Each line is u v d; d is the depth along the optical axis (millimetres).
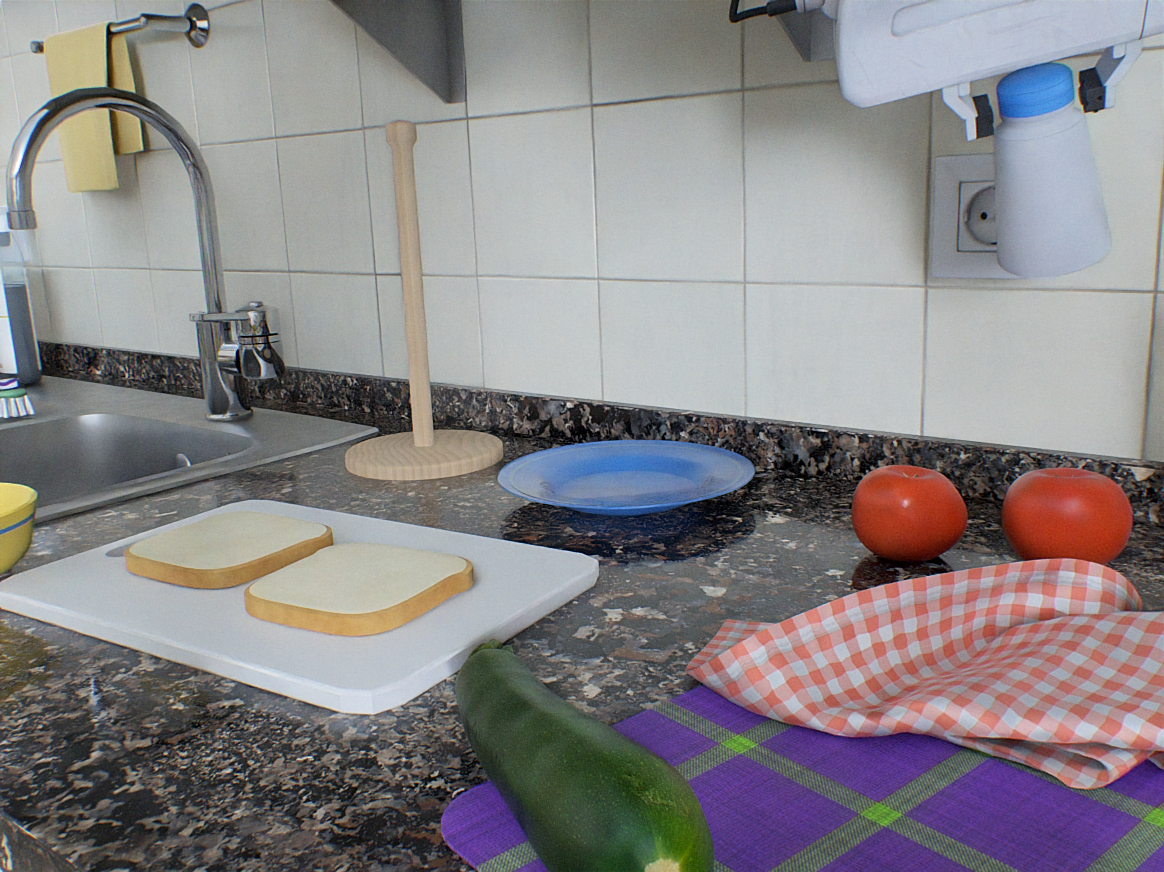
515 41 969
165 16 1217
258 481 908
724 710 474
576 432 993
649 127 899
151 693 521
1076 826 380
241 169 1258
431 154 1062
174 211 1362
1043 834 376
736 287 878
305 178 1189
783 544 695
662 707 479
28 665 559
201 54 1262
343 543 697
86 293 1542
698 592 619
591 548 703
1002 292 747
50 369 1606
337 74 1123
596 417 974
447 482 879
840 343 831
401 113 1077
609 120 923
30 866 413
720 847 376
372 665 513
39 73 1501
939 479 643
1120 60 558
